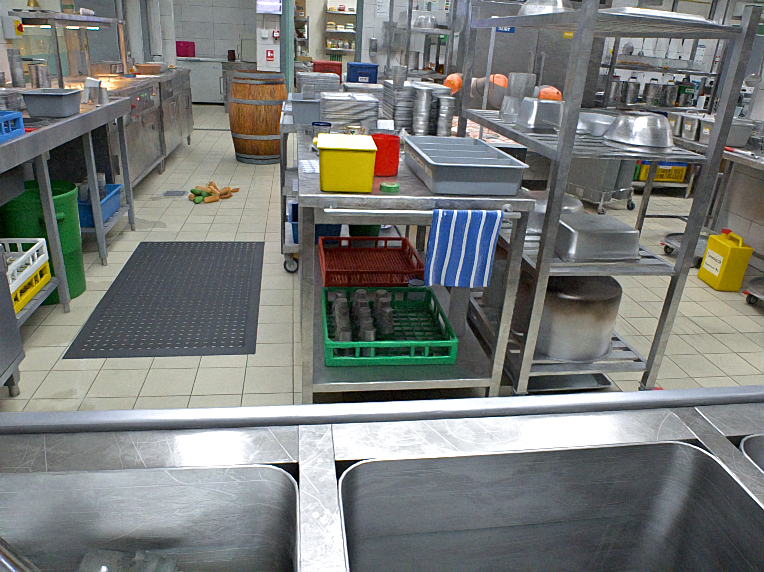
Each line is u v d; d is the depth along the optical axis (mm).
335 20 11111
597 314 2099
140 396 2140
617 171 4923
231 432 652
